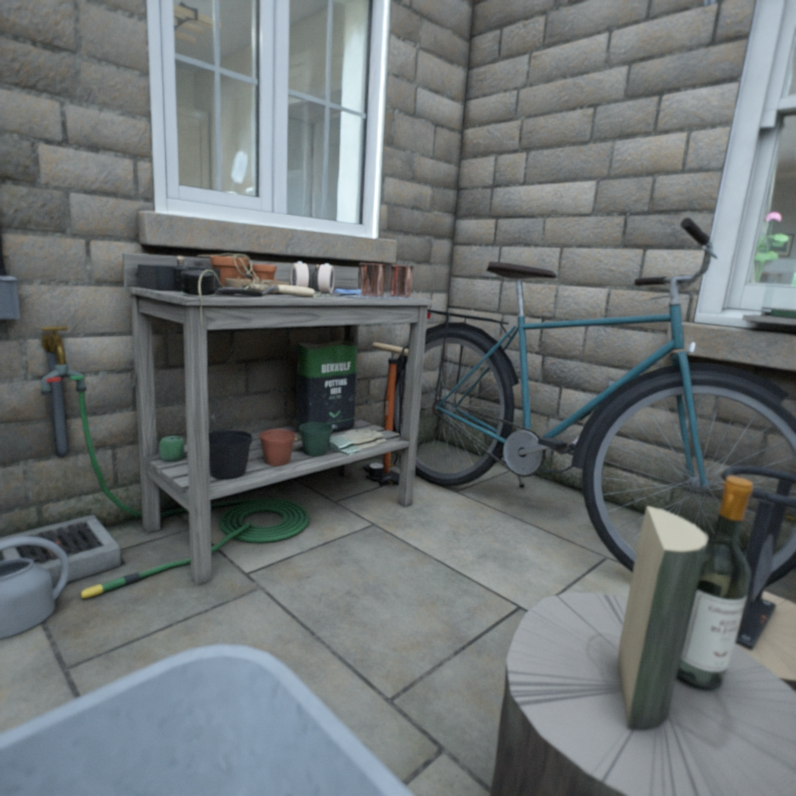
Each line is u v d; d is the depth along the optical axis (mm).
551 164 2346
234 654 527
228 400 2073
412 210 2543
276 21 1927
